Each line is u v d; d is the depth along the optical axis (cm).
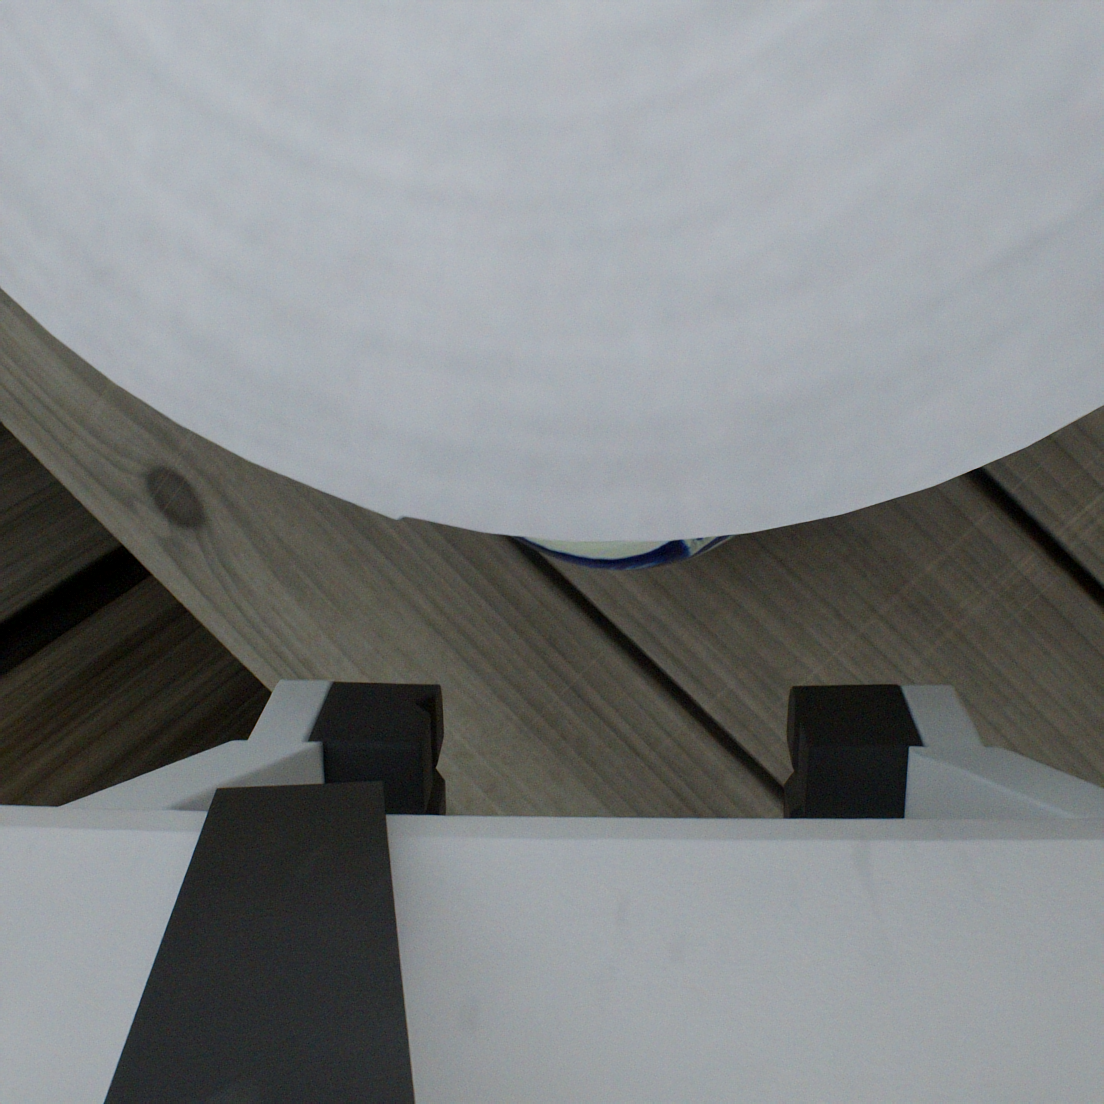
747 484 10.7
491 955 9.3
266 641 43.6
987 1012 8.7
